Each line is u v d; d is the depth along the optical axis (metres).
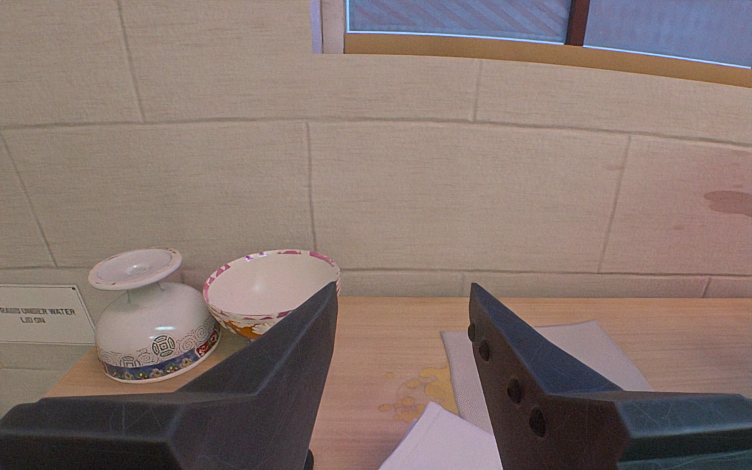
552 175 0.564
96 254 0.582
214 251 0.593
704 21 0.548
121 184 0.532
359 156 0.538
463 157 0.546
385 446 0.382
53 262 0.584
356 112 0.509
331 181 0.552
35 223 0.550
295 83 0.485
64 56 0.445
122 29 0.437
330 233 0.591
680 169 0.566
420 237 0.602
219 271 0.489
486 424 0.410
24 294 0.607
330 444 0.380
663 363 0.504
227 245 0.590
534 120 0.525
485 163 0.551
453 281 0.642
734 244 0.635
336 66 0.479
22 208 0.537
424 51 0.536
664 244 0.628
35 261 0.581
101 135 0.496
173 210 0.557
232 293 0.503
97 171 0.520
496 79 0.497
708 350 0.530
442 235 0.602
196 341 0.460
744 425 0.050
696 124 0.533
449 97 0.506
